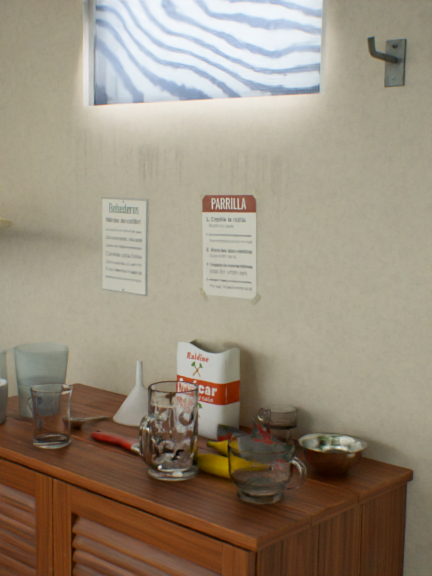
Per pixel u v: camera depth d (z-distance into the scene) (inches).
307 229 69.03
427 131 61.64
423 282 62.78
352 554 60.37
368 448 66.94
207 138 75.09
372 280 65.53
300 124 68.67
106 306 85.33
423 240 62.52
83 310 87.65
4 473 68.04
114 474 62.35
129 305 83.18
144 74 83.63
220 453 67.46
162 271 79.93
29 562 67.06
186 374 71.97
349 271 66.79
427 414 63.41
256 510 56.15
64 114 87.16
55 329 90.82
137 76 84.25
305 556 56.33
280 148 70.12
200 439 70.85
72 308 88.75
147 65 83.39
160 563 57.50
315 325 69.26
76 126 86.12
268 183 71.19
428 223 62.16
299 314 70.20
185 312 78.44
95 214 85.31
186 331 78.55
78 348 88.63
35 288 92.48
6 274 95.66
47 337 91.81
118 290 83.75
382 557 63.32
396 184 63.57
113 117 82.55
